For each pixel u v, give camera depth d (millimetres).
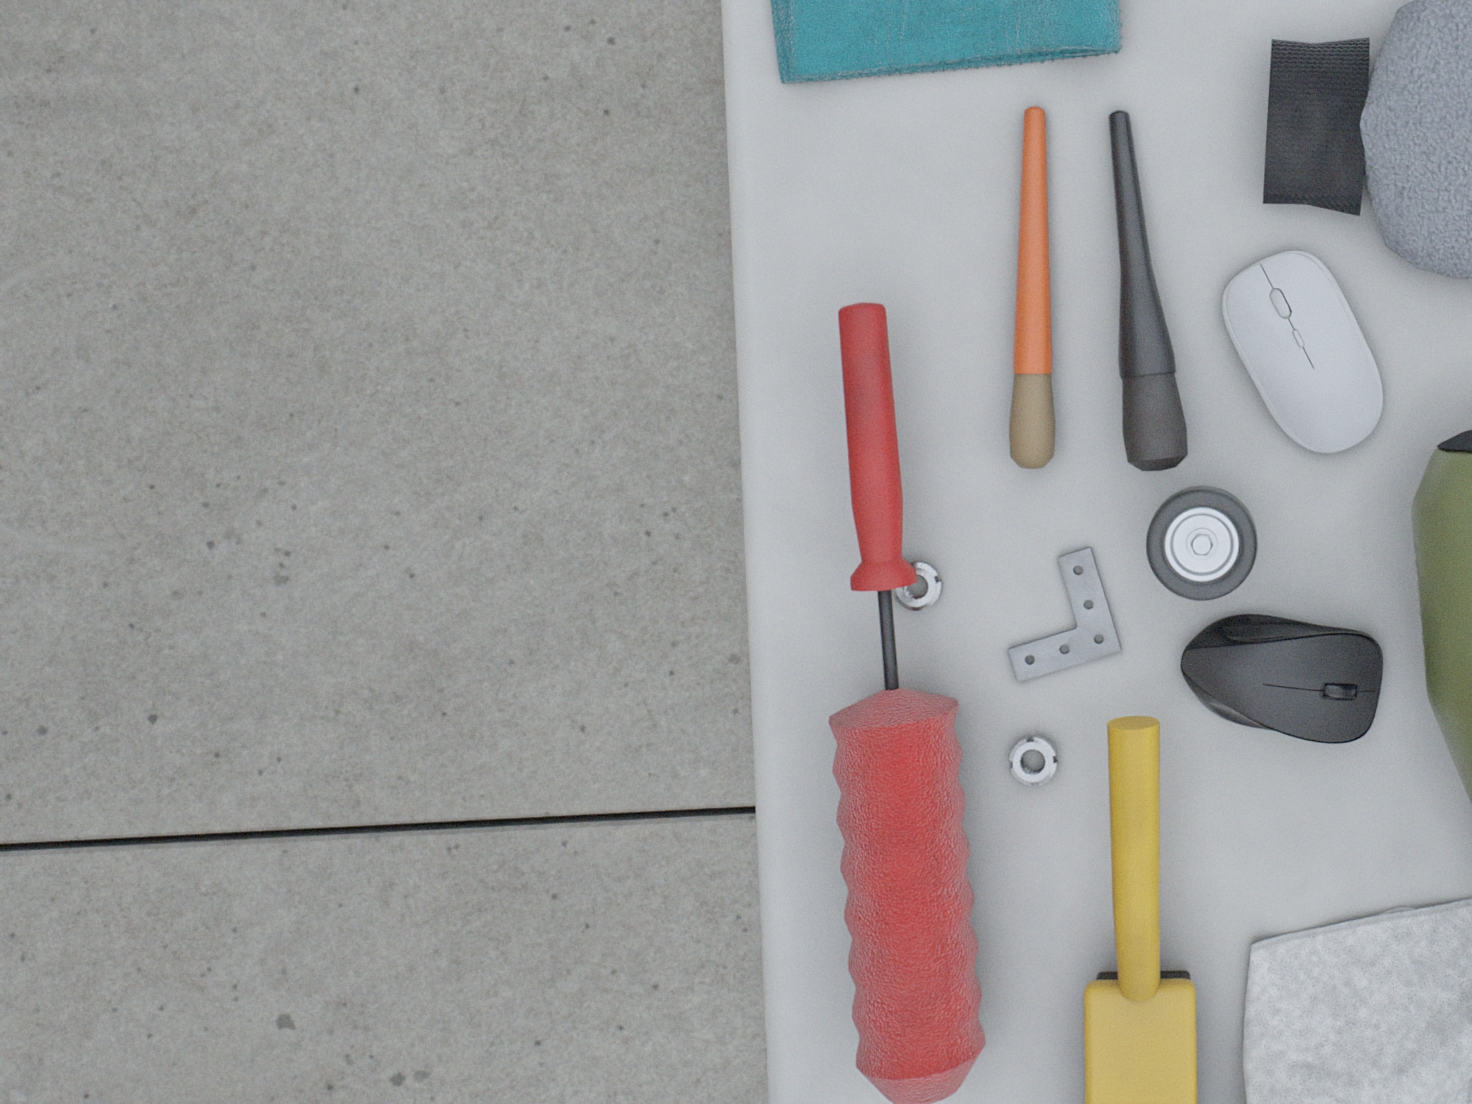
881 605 917
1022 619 953
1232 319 943
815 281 957
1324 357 928
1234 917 950
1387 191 924
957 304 957
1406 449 956
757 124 959
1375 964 939
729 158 964
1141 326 929
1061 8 929
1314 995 941
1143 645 953
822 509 954
